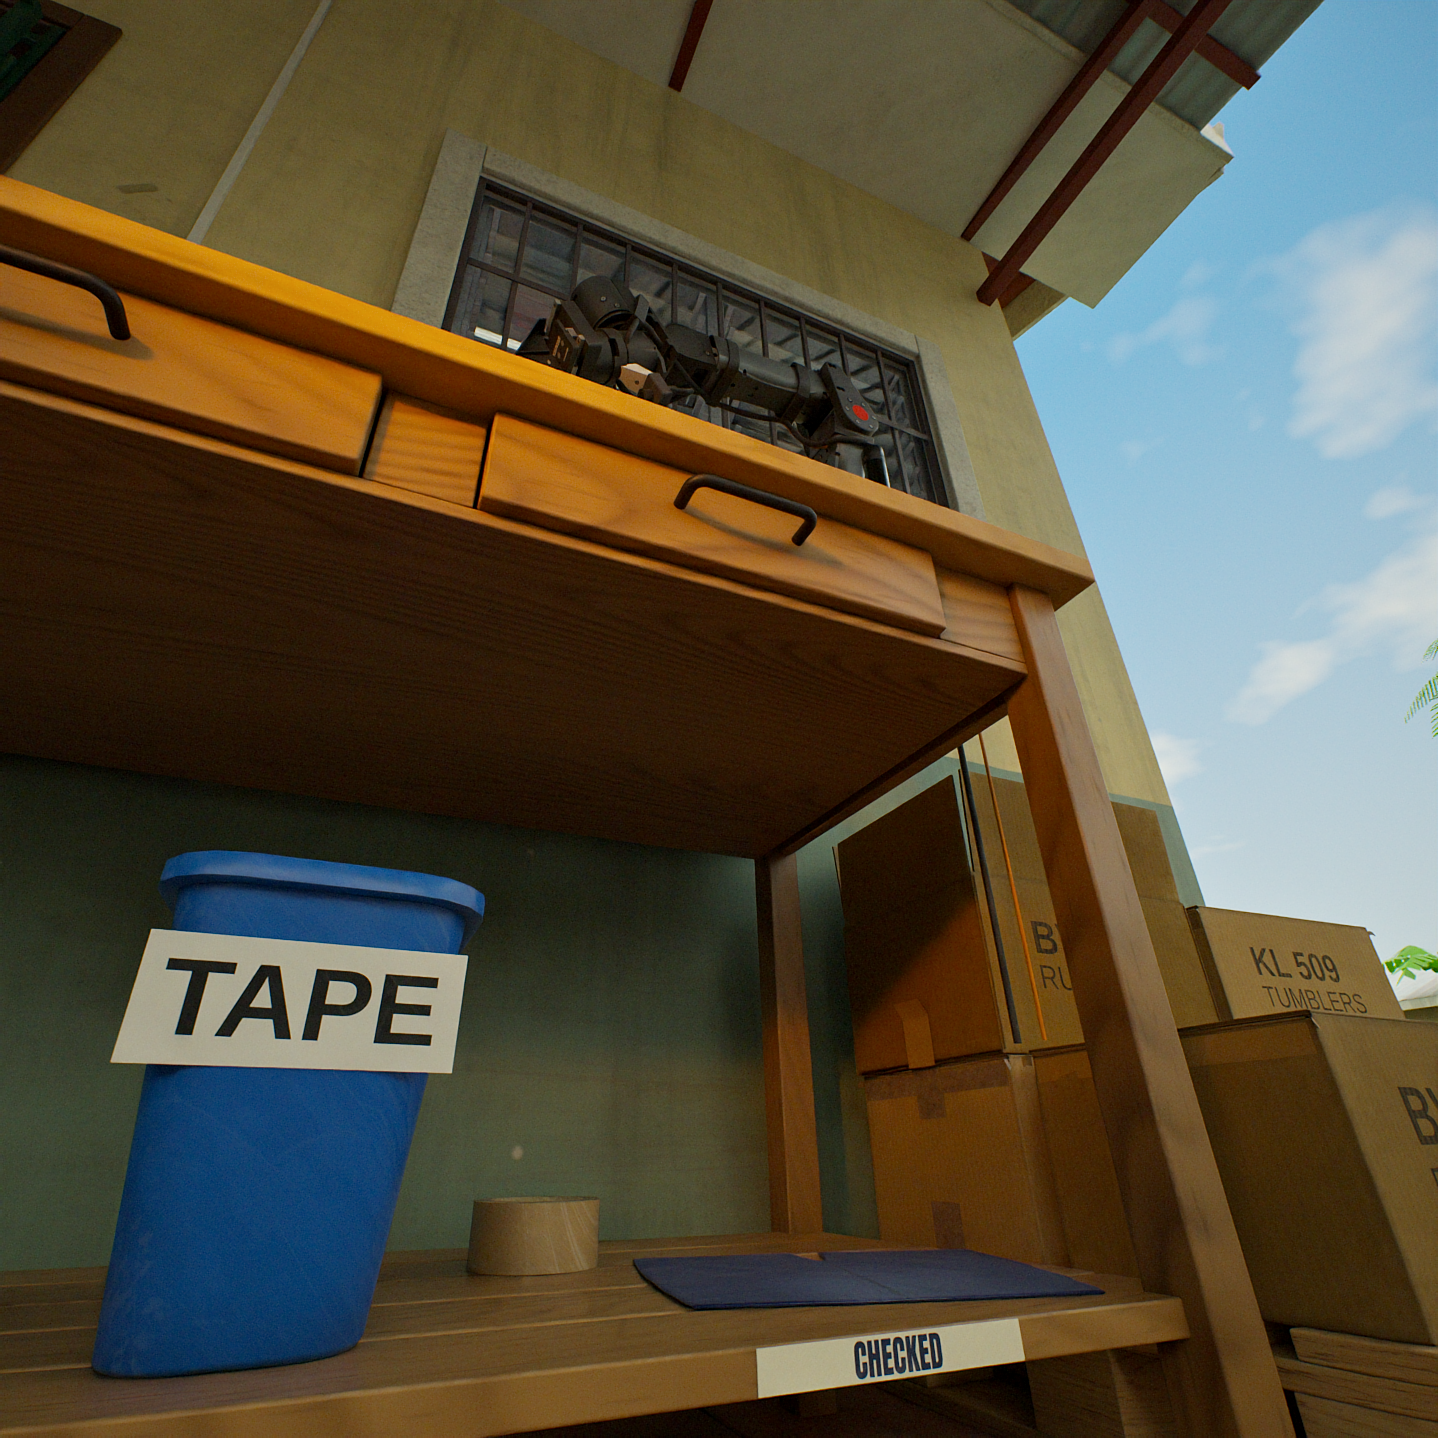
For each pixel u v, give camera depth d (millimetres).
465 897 433
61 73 1325
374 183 1544
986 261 3165
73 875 819
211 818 898
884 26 2163
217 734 755
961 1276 529
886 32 2175
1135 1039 518
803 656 645
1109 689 1765
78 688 678
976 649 659
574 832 991
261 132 1478
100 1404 284
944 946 902
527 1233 583
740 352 976
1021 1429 687
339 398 490
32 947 778
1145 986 542
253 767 819
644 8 2126
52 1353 358
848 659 650
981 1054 824
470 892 437
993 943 849
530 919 995
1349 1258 506
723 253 1931
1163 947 955
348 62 1699
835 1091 1053
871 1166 1025
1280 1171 551
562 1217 595
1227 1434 424
